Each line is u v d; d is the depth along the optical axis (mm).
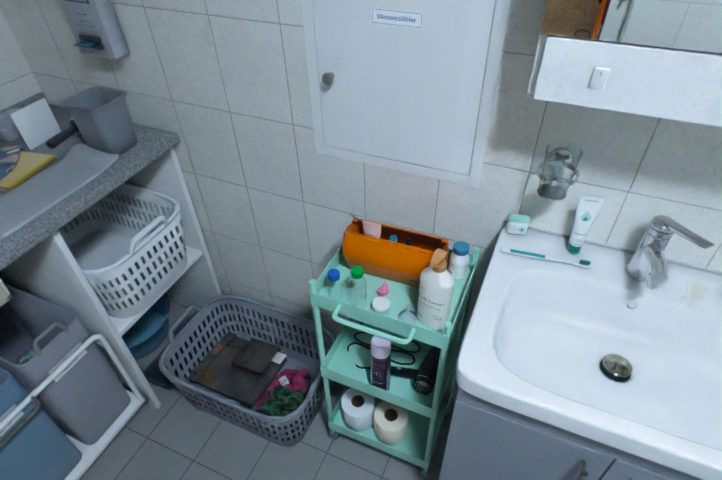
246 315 1843
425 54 972
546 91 762
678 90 686
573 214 1065
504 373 841
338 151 1224
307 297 1707
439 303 1013
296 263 1606
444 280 977
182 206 1618
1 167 1250
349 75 1074
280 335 1963
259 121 1274
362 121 1137
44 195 1183
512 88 946
